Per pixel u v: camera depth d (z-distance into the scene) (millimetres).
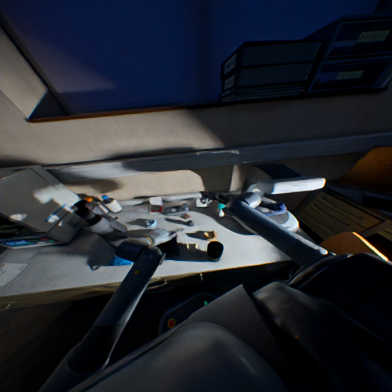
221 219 768
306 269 95
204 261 561
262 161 775
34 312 1022
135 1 472
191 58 595
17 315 1014
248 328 57
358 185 863
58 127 578
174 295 1045
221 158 729
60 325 944
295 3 511
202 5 493
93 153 685
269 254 565
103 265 582
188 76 641
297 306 64
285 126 679
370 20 418
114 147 672
